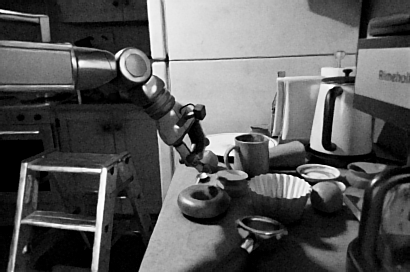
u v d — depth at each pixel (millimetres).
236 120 1197
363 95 379
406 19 263
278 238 472
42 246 2134
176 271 448
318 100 853
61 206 2246
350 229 540
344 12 1085
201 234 536
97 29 2536
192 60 1178
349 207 585
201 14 1105
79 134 2167
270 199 540
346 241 507
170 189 716
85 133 2164
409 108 290
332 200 574
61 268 1906
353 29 1098
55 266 1927
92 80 495
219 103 1182
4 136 2118
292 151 803
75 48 484
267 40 1118
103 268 1322
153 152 2180
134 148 2178
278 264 457
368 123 809
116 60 519
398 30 308
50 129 2093
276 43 1119
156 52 1144
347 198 610
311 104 924
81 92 2114
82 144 2185
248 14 1098
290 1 1083
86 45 2472
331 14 1088
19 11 2527
